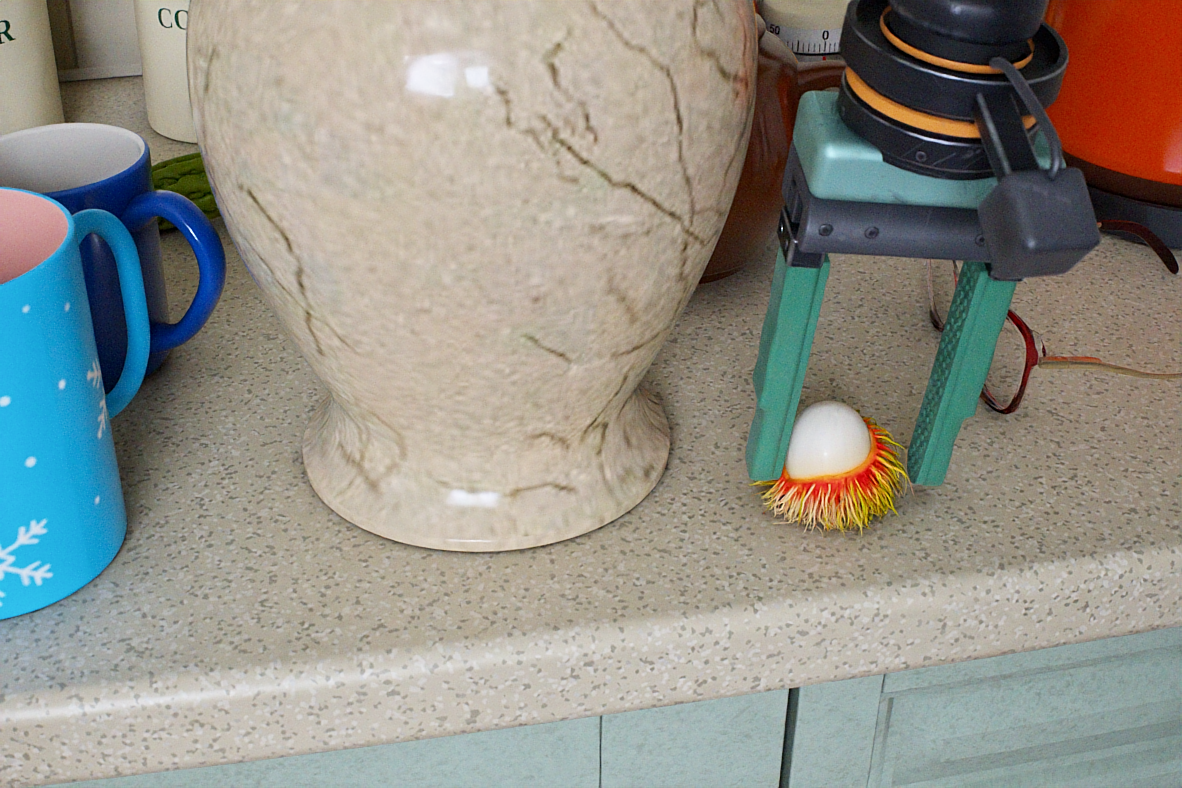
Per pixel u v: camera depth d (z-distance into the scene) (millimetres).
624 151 464
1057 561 551
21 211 536
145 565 548
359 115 448
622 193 471
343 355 517
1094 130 781
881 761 633
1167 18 737
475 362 502
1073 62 783
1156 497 585
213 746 506
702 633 525
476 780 585
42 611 524
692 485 593
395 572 545
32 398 491
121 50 987
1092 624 561
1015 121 440
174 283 738
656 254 497
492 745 578
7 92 854
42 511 509
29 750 492
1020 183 412
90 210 558
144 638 513
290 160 465
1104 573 551
